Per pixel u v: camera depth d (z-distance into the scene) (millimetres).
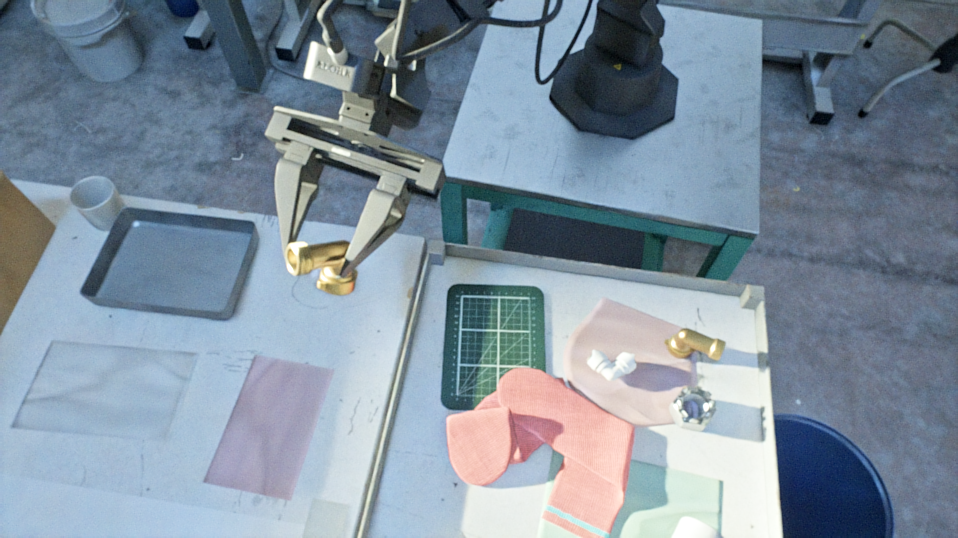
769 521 736
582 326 864
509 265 913
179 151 2061
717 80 1099
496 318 867
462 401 808
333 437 812
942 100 2197
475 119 1050
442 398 810
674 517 742
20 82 2208
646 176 993
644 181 988
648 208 962
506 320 865
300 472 789
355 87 455
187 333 883
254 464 794
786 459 1356
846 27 1926
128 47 2173
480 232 1912
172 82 2215
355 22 2379
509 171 996
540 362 835
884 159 2064
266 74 2231
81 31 2019
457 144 1023
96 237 961
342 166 566
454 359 836
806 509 1381
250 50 2092
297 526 757
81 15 2053
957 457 1587
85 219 977
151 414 825
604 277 904
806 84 2181
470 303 878
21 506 767
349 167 564
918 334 1754
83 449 803
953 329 1762
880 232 1922
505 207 1773
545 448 782
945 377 1692
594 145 1024
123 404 831
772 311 1786
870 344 1737
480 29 2203
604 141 1028
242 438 810
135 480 784
